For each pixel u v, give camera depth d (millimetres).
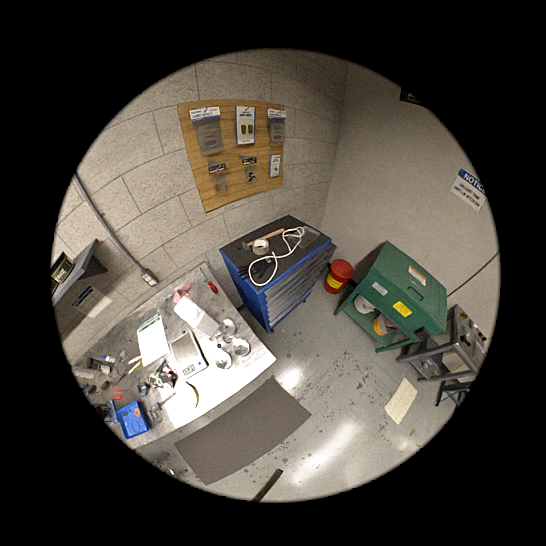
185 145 370
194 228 678
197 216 648
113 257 401
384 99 357
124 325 572
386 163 724
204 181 542
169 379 425
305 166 905
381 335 1190
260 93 350
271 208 989
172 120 260
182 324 631
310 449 691
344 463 527
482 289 396
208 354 549
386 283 826
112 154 185
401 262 883
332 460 576
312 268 1006
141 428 245
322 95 476
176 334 594
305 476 484
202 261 855
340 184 1189
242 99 337
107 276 406
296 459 628
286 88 370
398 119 408
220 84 237
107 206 280
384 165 748
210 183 570
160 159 343
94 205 230
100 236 308
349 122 691
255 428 850
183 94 200
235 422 877
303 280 1036
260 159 648
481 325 411
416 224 799
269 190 863
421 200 664
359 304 1341
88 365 277
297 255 823
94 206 228
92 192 199
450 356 770
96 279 357
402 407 771
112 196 278
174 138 321
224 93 281
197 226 684
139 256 515
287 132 611
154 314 652
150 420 292
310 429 833
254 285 694
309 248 862
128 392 344
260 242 858
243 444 730
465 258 504
